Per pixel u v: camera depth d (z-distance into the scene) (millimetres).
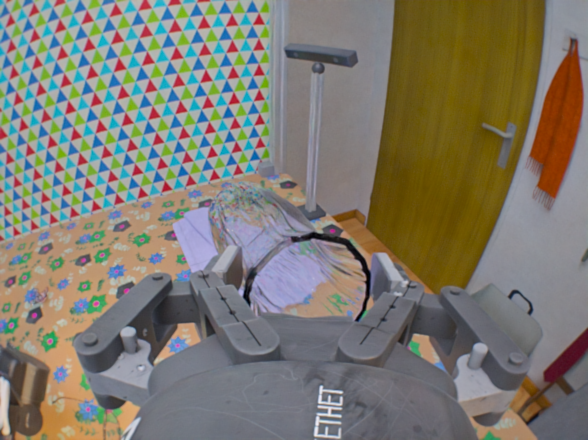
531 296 1129
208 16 656
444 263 1626
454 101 1286
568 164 850
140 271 629
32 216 693
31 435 212
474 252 1410
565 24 622
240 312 92
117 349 80
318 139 690
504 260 1260
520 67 900
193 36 671
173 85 723
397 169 1806
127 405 387
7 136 546
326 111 1776
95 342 74
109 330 82
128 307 97
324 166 1996
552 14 653
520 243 1158
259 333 78
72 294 556
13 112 526
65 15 474
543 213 1015
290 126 1730
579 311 872
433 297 123
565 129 767
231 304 96
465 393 70
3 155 562
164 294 115
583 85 671
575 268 890
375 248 2097
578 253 870
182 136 813
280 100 852
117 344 81
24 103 534
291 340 89
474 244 1401
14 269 590
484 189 1274
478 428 353
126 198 827
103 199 792
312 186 757
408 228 1847
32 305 512
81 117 644
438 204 1575
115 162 757
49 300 533
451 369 99
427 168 1583
